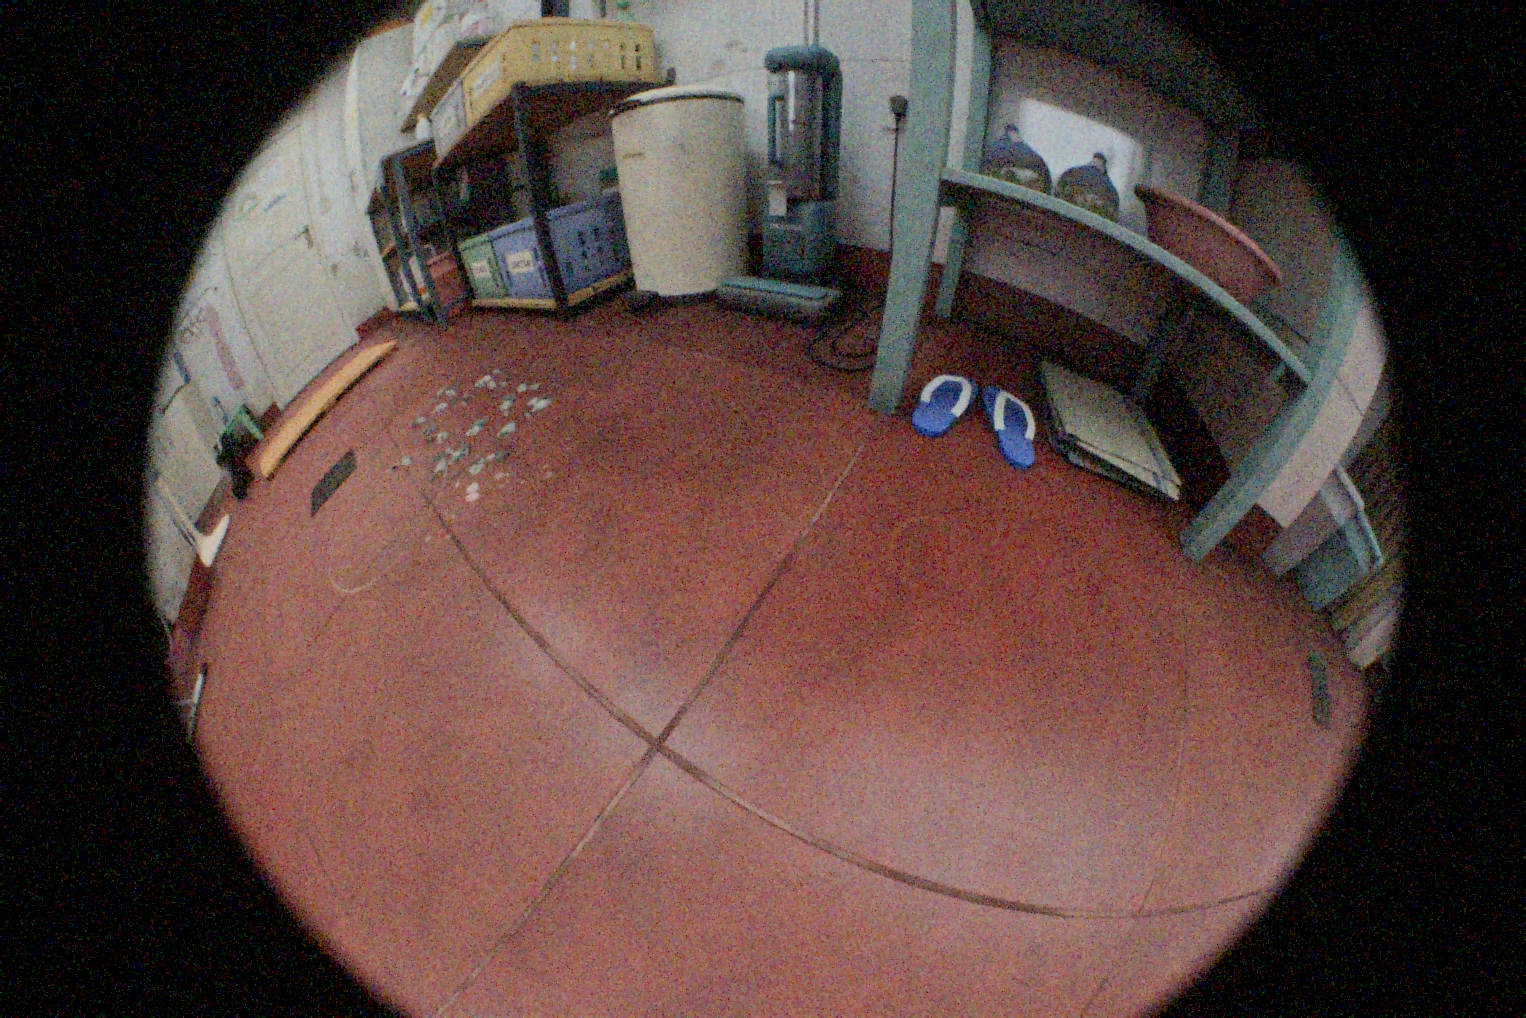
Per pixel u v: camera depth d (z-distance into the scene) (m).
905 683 0.248
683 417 0.454
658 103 0.390
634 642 0.269
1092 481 0.386
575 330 0.685
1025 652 0.255
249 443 0.711
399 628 0.252
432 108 0.516
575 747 0.212
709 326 0.645
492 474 0.396
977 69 0.284
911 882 0.154
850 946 0.125
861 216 0.672
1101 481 0.386
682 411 0.463
